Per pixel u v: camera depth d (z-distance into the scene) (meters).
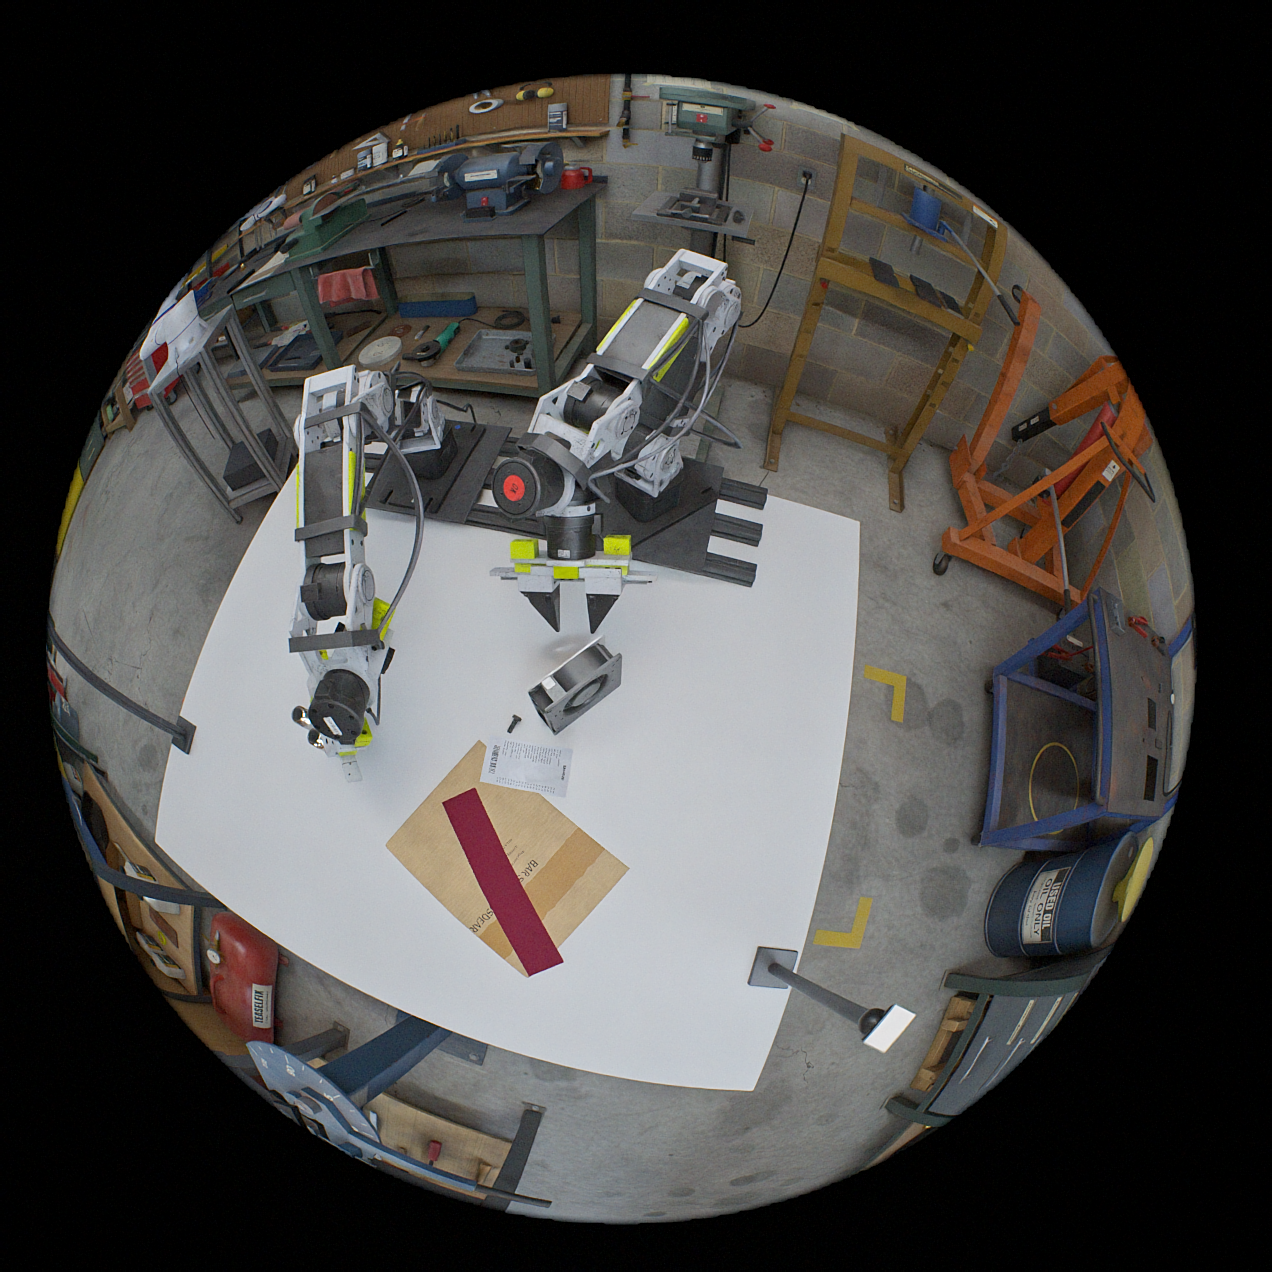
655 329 0.526
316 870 0.672
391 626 0.825
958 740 1.526
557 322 1.922
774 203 1.267
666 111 0.916
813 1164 0.898
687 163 1.183
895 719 1.554
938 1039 1.091
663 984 0.633
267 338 2.074
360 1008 1.178
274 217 1.176
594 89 0.772
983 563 1.615
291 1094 0.357
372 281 1.340
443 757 0.749
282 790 0.716
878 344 1.701
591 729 0.770
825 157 0.949
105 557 1.798
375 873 0.678
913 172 0.647
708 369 0.527
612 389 0.537
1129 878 0.584
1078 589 1.696
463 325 1.949
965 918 1.294
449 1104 1.060
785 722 0.777
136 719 1.472
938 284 1.295
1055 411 1.276
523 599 0.845
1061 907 0.893
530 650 0.813
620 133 1.077
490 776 0.736
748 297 1.720
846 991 1.233
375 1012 1.179
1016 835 1.111
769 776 0.746
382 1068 0.659
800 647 0.822
